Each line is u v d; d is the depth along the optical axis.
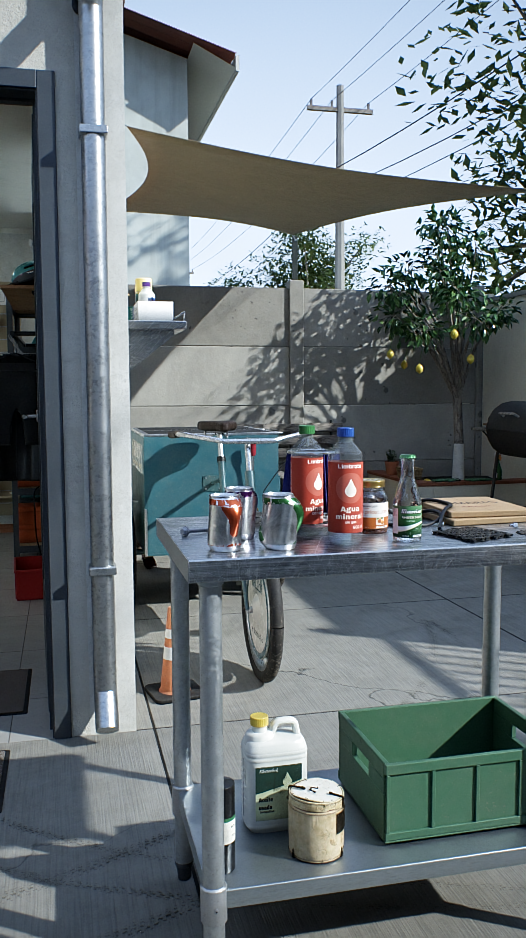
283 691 3.185
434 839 1.710
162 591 4.787
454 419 7.169
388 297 6.924
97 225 2.568
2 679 3.311
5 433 4.530
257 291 7.161
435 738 2.006
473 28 8.846
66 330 2.655
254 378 7.223
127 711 2.808
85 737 2.767
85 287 2.595
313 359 7.330
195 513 4.297
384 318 7.191
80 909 1.843
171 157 4.915
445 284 6.478
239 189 5.487
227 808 1.578
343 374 7.405
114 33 2.609
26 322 6.722
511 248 9.319
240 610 4.365
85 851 2.077
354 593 4.718
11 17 2.537
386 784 1.670
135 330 2.885
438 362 7.106
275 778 1.727
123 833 2.162
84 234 2.580
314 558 1.486
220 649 1.493
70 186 2.620
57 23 2.568
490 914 1.817
